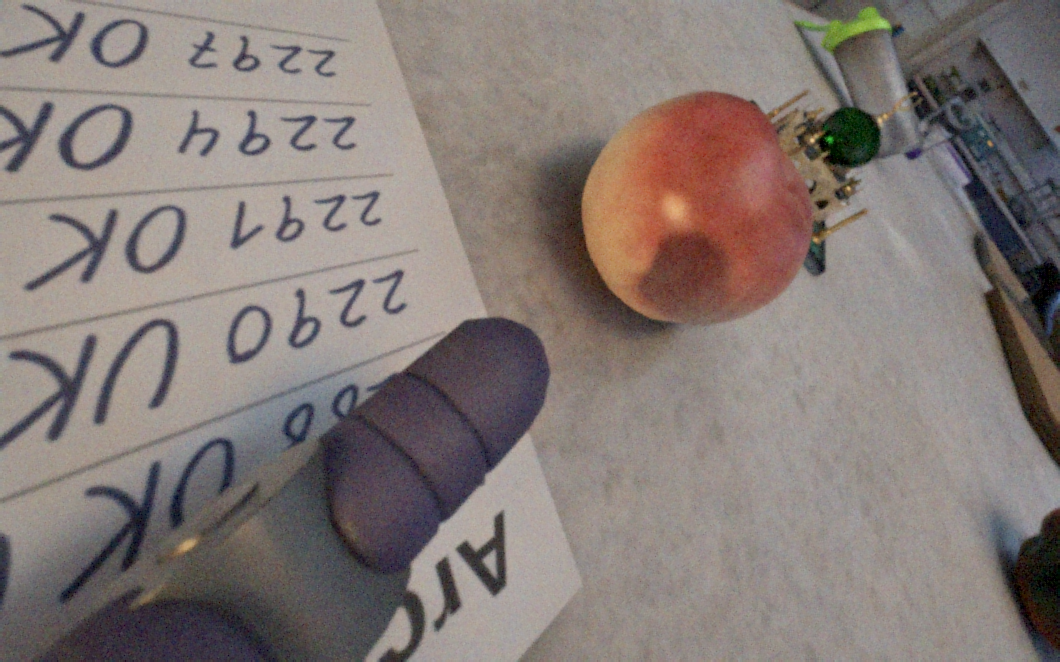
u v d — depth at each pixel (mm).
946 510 305
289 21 133
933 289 597
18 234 79
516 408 72
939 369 446
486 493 111
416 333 117
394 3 173
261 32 126
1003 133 4620
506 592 104
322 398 98
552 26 245
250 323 95
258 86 119
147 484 76
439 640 93
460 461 65
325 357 101
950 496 320
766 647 154
